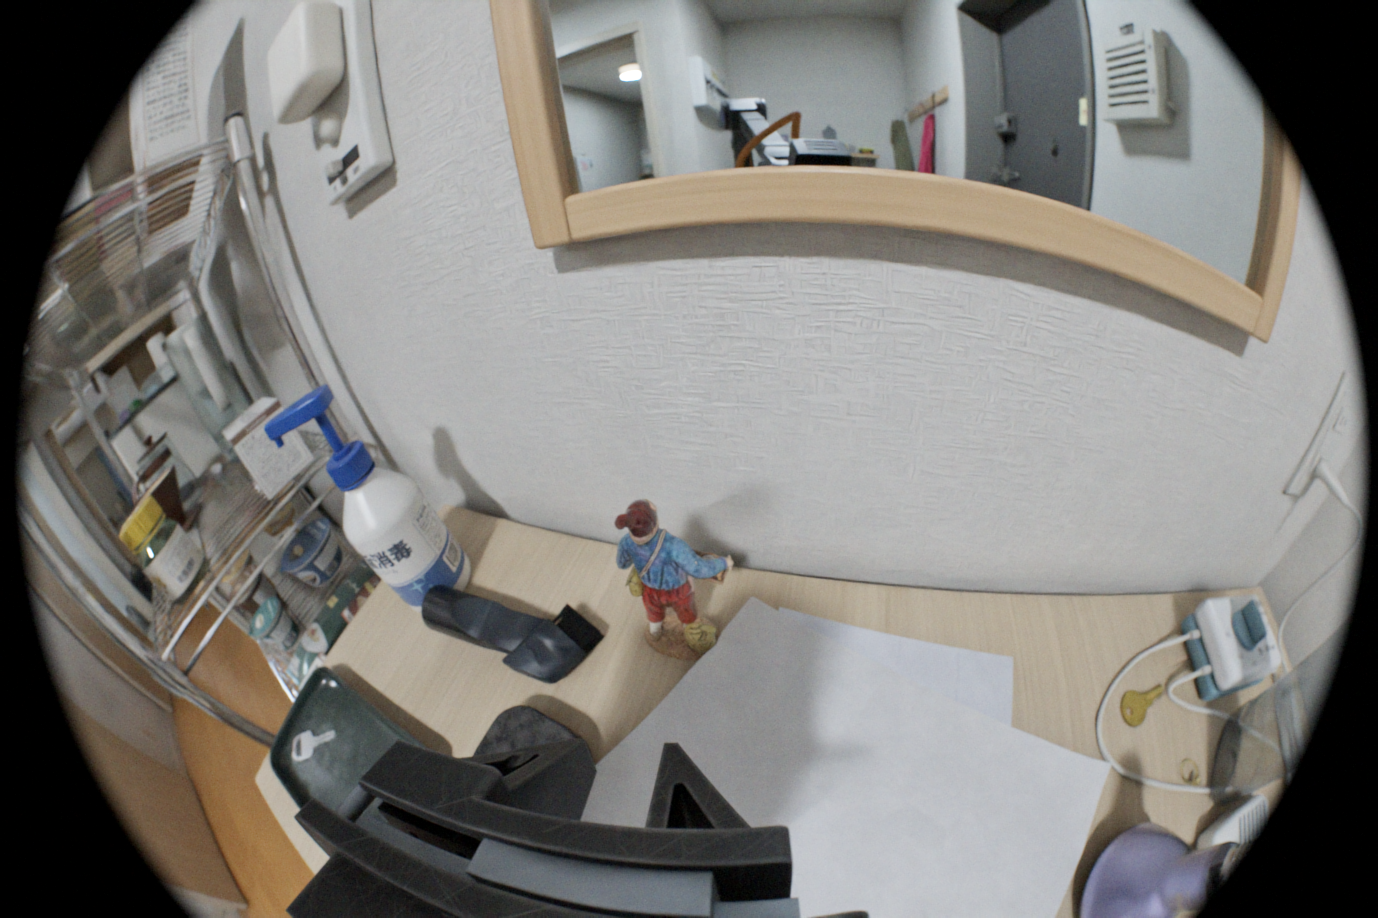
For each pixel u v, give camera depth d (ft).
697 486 0.829
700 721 0.627
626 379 0.705
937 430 0.576
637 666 0.731
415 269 0.662
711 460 0.770
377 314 0.782
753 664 0.704
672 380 0.678
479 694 0.683
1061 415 0.468
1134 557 0.549
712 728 0.613
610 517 0.999
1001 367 0.470
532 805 0.204
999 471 0.577
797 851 0.413
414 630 0.811
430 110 0.418
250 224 0.506
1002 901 0.226
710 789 0.244
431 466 1.163
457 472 1.122
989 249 0.378
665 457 0.802
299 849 0.281
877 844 0.392
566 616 0.776
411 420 1.030
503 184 0.506
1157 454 0.406
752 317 0.562
